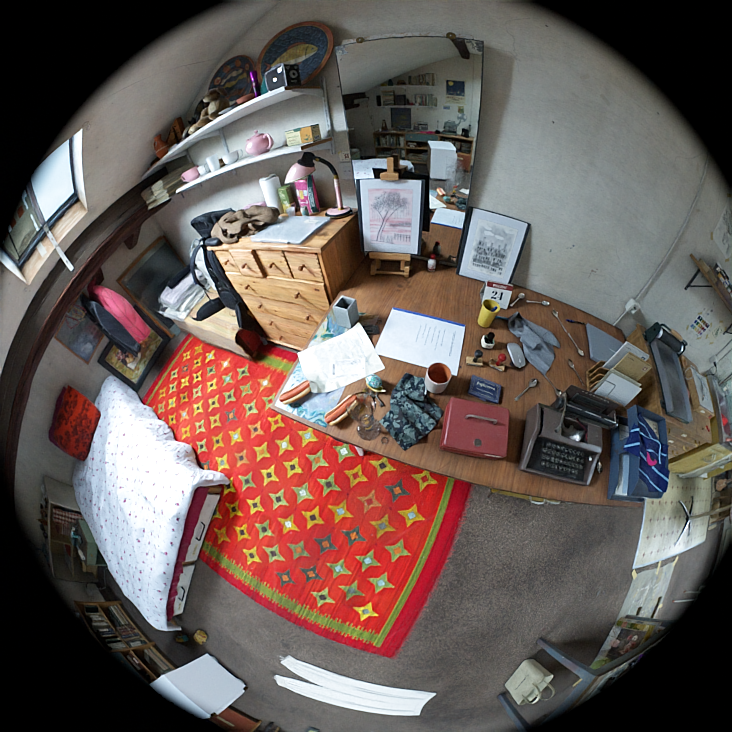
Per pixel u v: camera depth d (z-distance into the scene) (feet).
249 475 4.258
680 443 1.686
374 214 2.857
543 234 2.469
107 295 2.950
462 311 3.075
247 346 5.370
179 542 2.461
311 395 2.551
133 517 2.349
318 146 2.166
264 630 2.338
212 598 2.585
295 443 4.628
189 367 5.845
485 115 1.469
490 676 1.353
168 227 4.806
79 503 1.975
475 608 2.610
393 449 2.206
